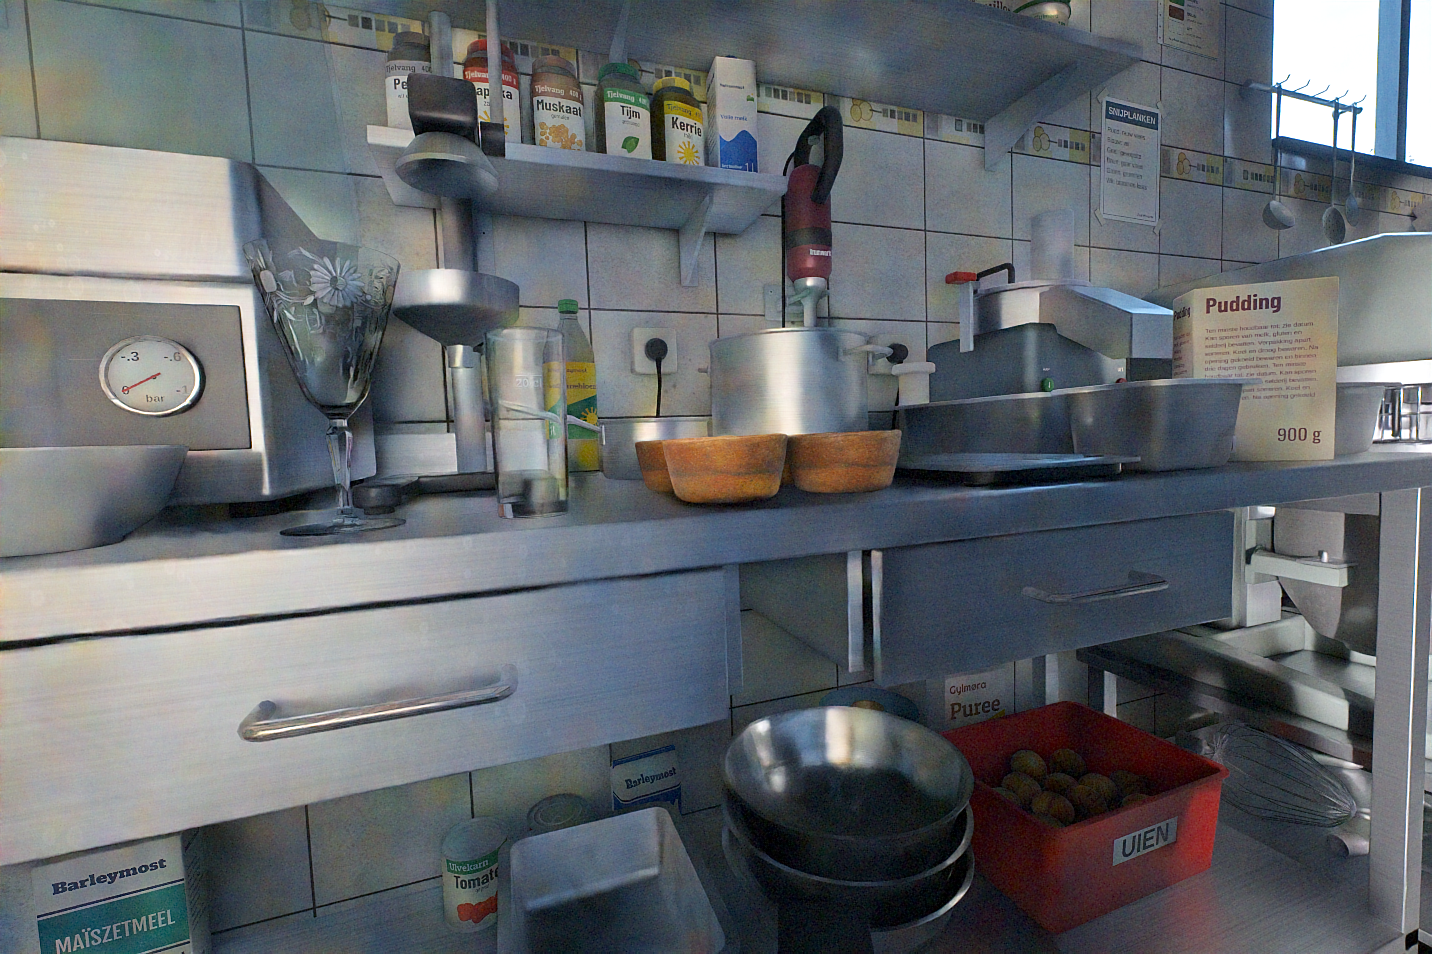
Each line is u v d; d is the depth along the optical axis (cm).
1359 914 89.3
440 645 39.9
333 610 38.4
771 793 98.2
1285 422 76.3
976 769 115.2
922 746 96.8
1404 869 85.4
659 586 44.8
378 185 98.7
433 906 97.3
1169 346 94.4
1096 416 71.5
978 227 139.8
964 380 116.5
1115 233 154.4
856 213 128.8
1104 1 149.5
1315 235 182.0
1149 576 59.5
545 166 87.3
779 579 65.8
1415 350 101.1
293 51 93.9
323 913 100.9
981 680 126.6
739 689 49.6
